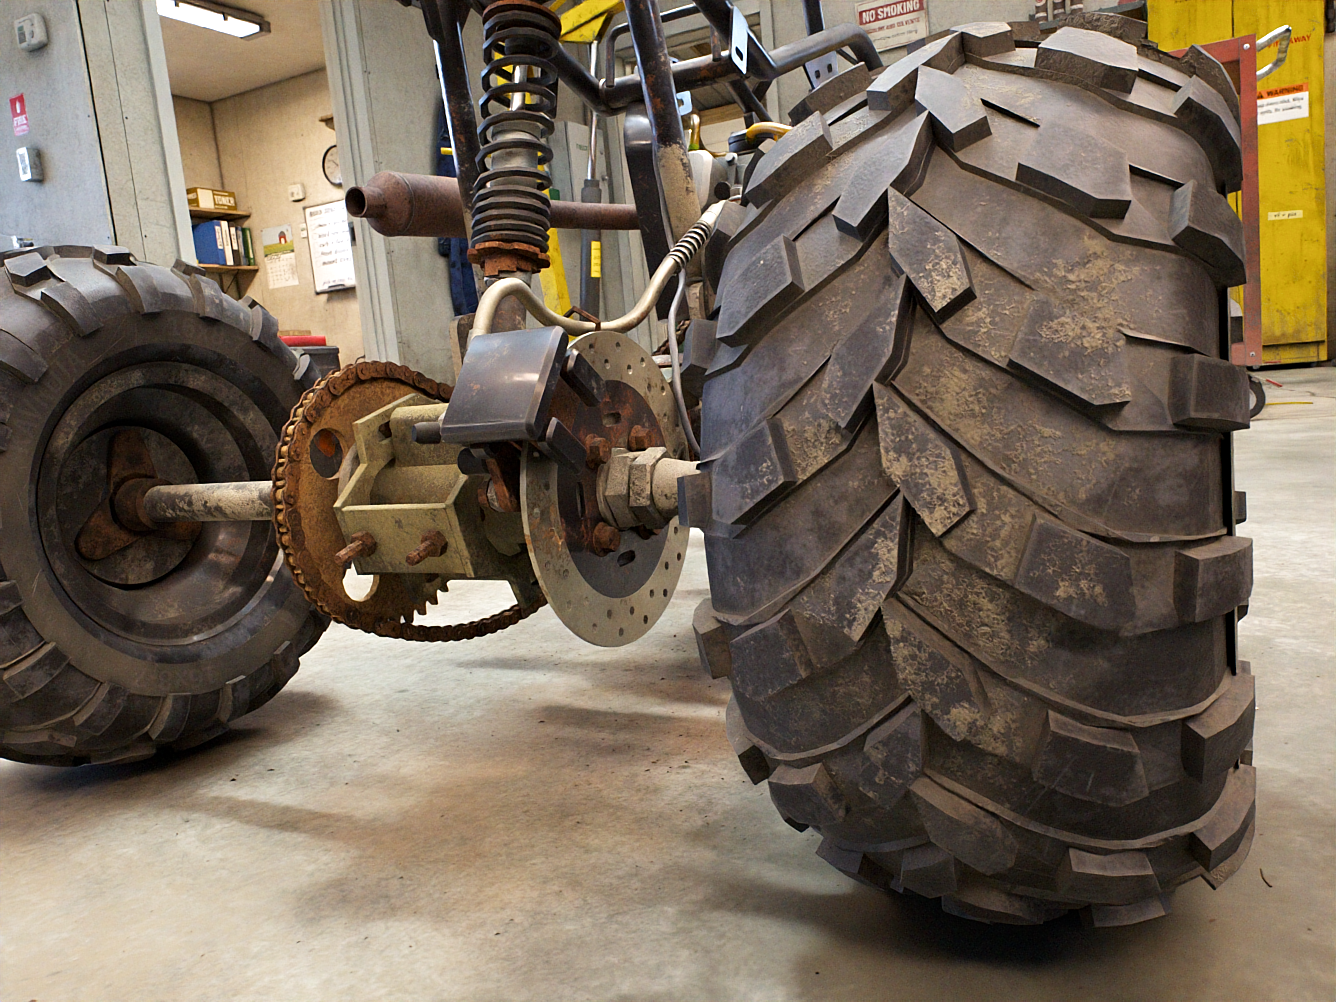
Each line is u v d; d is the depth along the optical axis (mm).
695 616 399
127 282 719
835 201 356
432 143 4919
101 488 767
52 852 646
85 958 514
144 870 608
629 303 6139
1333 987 403
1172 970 423
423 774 717
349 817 656
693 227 681
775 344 351
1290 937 437
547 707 836
